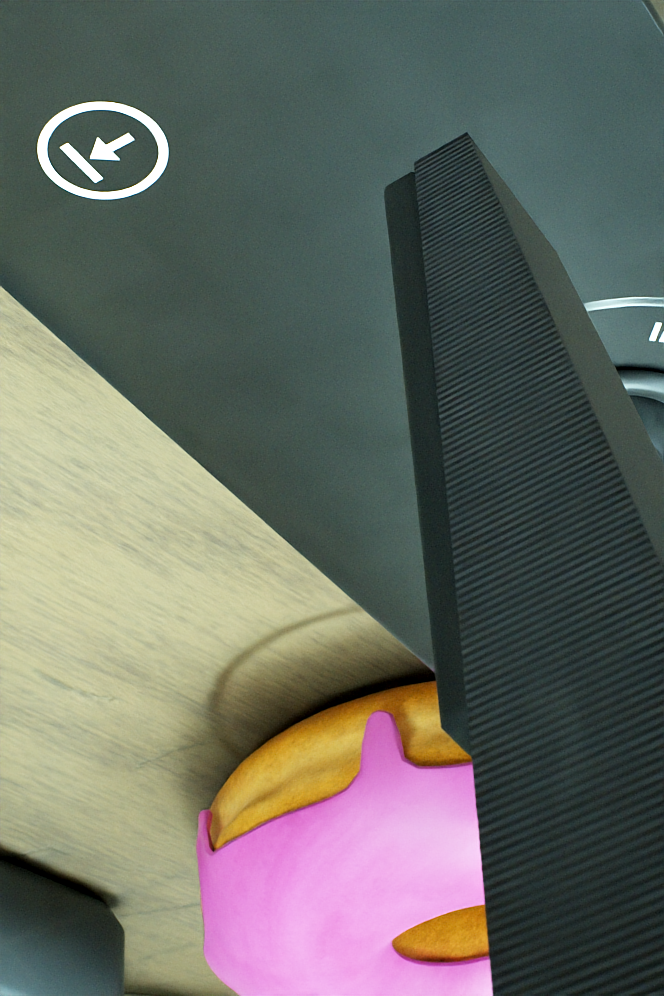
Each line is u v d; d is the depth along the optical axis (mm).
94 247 157
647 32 140
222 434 178
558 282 79
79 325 165
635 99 146
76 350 168
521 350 69
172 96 144
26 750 320
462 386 70
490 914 52
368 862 283
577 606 58
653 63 143
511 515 63
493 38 141
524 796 54
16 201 152
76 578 279
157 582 280
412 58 142
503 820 54
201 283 161
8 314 232
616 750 53
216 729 316
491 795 55
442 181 81
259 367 170
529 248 77
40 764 324
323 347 168
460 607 62
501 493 64
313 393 174
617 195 154
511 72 143
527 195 154
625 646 56
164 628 290
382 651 298
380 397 174
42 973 341
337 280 162
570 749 54
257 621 290
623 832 51
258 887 295
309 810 286
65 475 258
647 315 166
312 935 297
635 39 141
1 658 296
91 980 350
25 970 338
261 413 176
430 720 289
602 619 57
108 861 356
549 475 63
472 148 81
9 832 345
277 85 144
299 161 150
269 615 289
